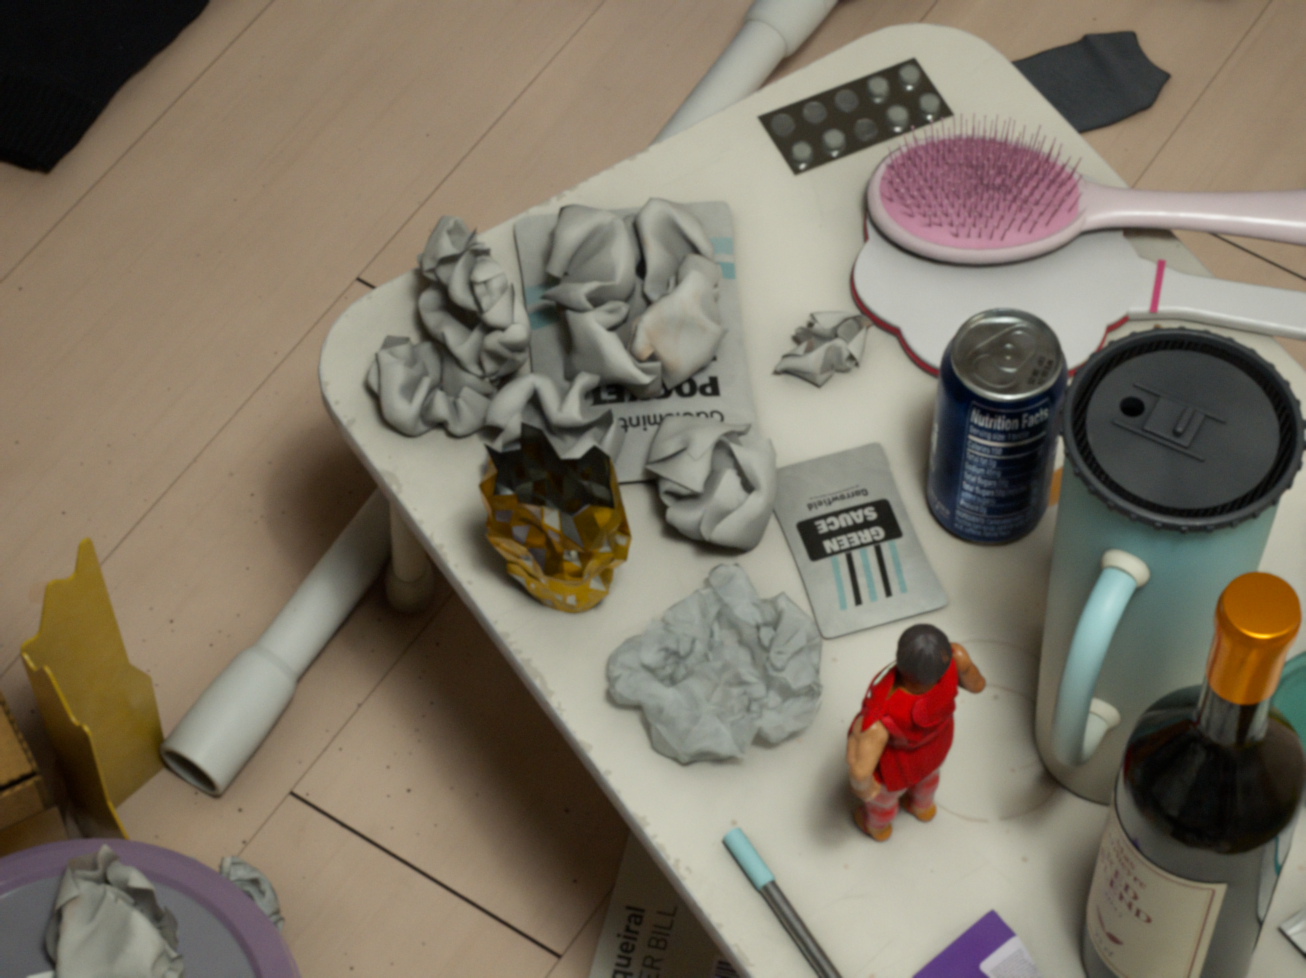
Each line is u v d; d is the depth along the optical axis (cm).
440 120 205.6
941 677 135.8
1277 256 198.7
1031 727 149.6
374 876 175.7
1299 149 203.4
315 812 177.9
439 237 157.7
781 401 160.0
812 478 157.0
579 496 150.1
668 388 158.5
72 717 159.7
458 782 178.9
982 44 172.9
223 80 207.7
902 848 146.1
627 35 209.4
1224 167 202.7
